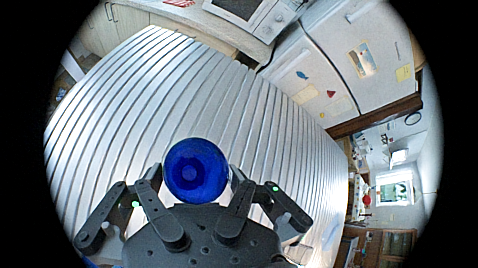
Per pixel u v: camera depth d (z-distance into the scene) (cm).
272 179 33.9
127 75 19.7
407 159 107.3
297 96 57.8
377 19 11.5
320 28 25.2
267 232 5.4
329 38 26.8
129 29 36.3
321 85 46.4
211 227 5.3
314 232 38.4
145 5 23.5
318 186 45.4
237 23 44.8
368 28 15.7
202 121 28.3
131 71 20.4
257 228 5.7
